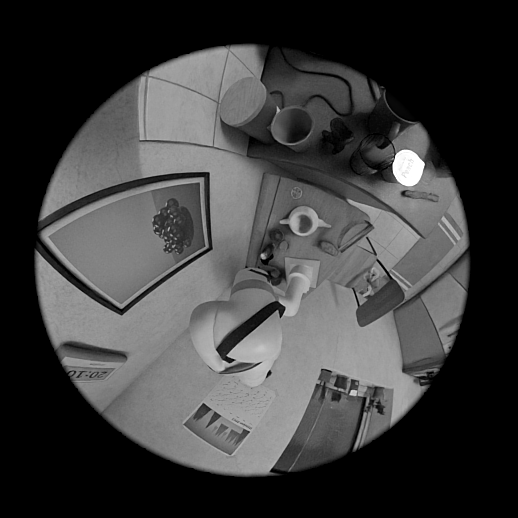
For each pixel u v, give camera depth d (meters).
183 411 0.181
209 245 0.360
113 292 0.126
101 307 0.103
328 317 0.686
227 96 0.075
